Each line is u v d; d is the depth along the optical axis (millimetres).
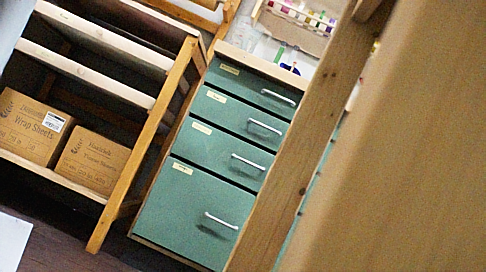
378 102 189
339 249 184
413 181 186
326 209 187
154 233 2086
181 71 2104
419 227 185
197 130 2111
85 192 2085
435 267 184
